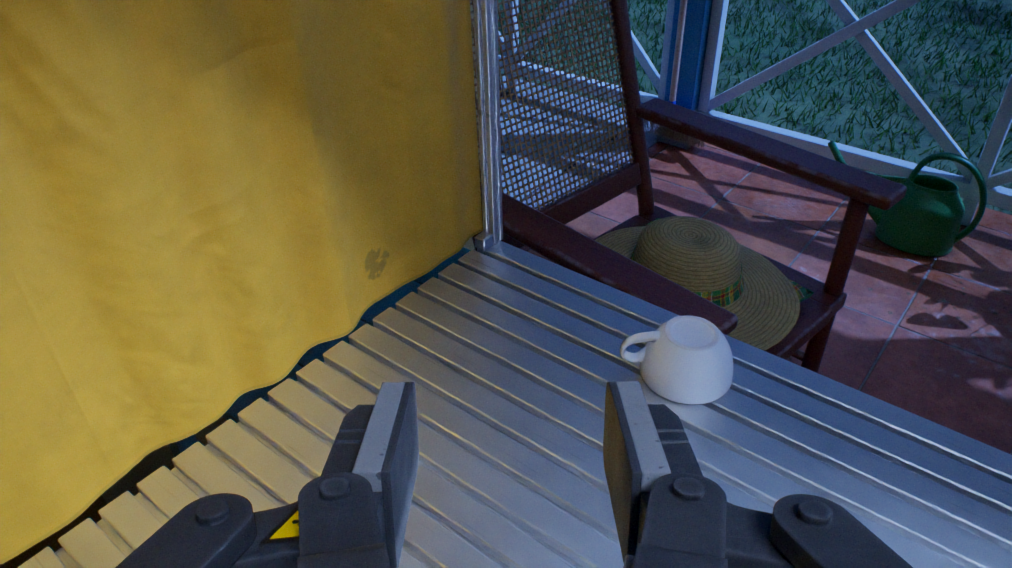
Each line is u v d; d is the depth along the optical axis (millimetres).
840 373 1838
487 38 856
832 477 698
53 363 625
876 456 715
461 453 736
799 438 737
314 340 866
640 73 3419
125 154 597
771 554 115
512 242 1420
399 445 142
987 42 3681
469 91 928
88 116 565
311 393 808
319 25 713
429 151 893
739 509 126
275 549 118
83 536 670
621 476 143
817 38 3753
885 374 1829
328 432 763
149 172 621
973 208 2301
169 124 630
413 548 660
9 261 568
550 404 784
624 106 1569
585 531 660
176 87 619
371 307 1195
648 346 799
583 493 693
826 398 781
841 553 108
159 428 741
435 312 913
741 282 1305
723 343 774
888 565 105
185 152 649
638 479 130
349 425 153
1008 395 1759
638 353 811
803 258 2229
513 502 687
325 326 864
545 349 853
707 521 115
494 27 858
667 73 2712
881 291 2091
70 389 646
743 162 2717
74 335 637
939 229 2158
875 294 2082
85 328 645
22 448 618
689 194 2546
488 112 911
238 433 765
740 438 739
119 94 576
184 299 694
